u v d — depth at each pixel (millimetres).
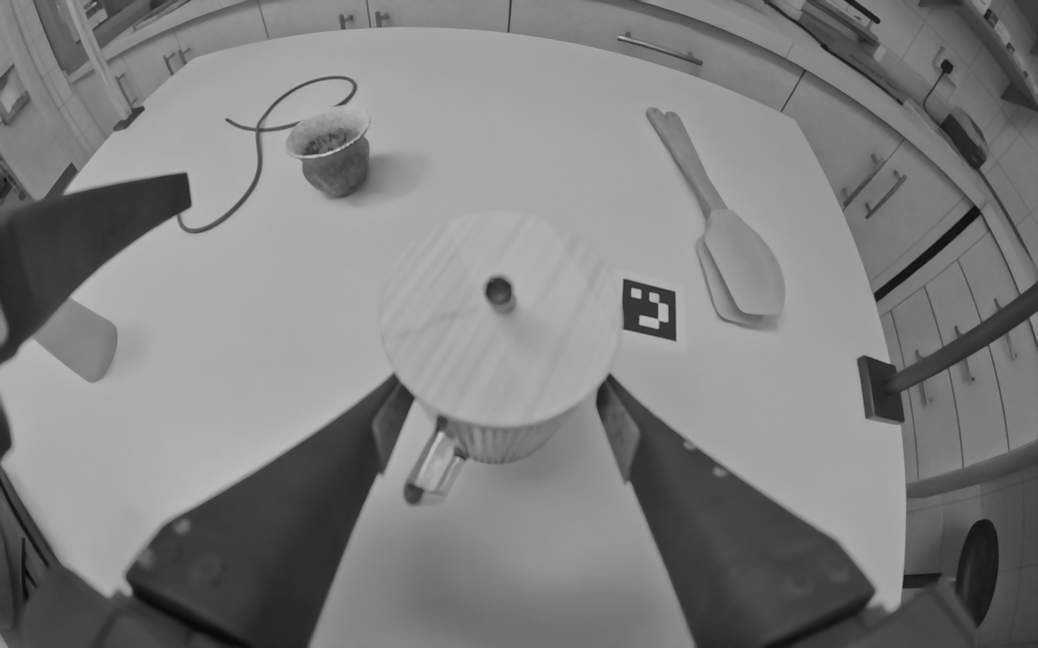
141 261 242
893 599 166
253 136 324
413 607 167
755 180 356
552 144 336
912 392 710
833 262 316
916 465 630
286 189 287
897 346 802
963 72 444
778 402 239
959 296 563
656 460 70
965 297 540
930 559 707
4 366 155
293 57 422
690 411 231
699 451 69
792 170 384
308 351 225
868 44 564
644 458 75
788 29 503
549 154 328
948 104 604
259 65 416
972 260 511
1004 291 398
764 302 240
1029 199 418
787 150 407
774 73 519
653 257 284
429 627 163
